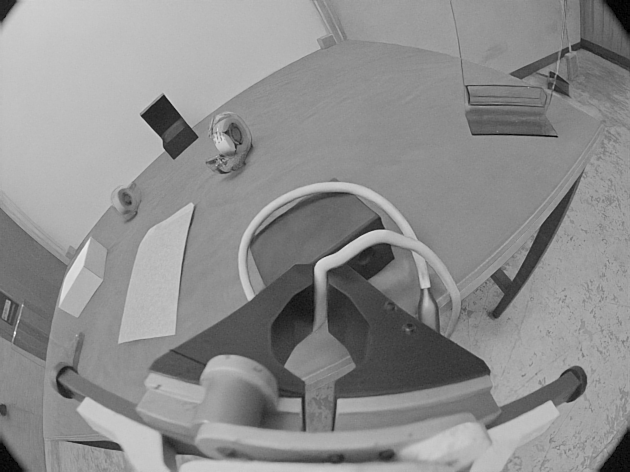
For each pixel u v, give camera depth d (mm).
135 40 413
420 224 183
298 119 366
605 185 583
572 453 216
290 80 518
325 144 295
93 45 353
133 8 344
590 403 280
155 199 455
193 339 66
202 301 233
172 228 330
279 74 598
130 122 561
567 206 231
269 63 618
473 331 677
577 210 645
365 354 79
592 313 439
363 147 263
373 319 78
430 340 65
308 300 105
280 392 50
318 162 279
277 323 82
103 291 362
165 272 282
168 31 441
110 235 505
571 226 638
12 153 361
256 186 304
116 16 334
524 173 160
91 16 289
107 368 240
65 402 242
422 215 186
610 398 229
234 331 72
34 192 488
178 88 566
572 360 414
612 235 489
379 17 788
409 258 172
